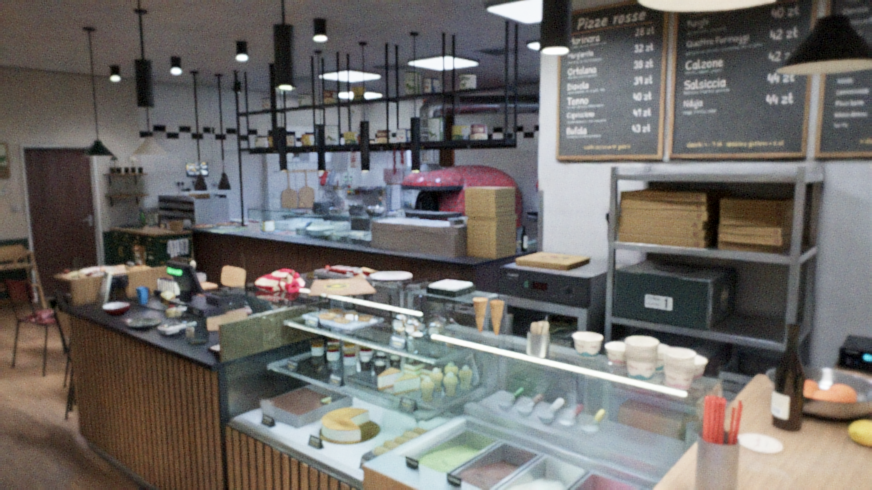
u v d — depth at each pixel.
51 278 8.273
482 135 5.688
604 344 3.492
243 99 10.155
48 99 7.978
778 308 3.203
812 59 1.269
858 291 2.970
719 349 3.175
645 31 3.480
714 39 3.252
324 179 11.519
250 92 10.245
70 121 8.197
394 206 13.141
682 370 1.546
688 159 3.415
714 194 3.020
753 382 1.834
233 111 10.033
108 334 3.368
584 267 3.567
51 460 3.710
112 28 5.547
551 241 4.029
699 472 1.185
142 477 3.278
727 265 3.342
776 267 3.189
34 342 6.187
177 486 3.019
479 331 2.040
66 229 8.365
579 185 3.857
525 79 9.089
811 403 1.532
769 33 3.085
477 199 5.530
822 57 1.258
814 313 3.100
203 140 9.673
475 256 5.641
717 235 3.117
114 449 3.488
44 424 4.226
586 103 3.756
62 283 8.382
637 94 3.548
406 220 6.282
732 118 3.237
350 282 2.727
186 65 7.637
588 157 3.775
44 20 5.227
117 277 3.873
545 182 4.011
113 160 8.658
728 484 1.157
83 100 8.298
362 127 6.328
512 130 9.950
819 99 2.970
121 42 6.183
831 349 3.068
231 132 10.036
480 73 8.456
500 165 10.171
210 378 2.702
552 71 3.894
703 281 2.948
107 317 3.468
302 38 6.035
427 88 5.998
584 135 3.786
